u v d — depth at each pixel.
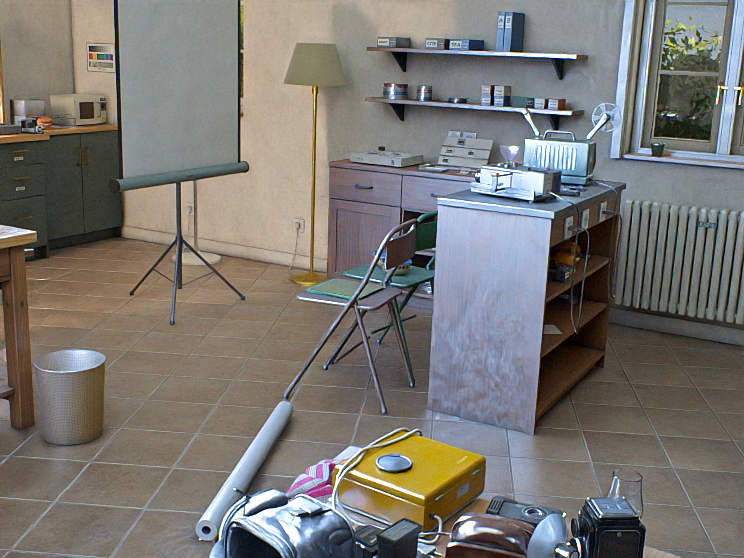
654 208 4.946
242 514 1.765
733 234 4.773
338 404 3.949
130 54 4.638
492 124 5.445
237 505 1.783
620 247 5.083
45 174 6.365
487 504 2.110
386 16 5.652
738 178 4.824
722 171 4.857
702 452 3.602
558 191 3.753
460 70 5.480
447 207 3.697
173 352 4.529
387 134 5.807
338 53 5.870
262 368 4.352
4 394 3.503
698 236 4.862
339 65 5.649
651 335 5.099
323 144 6.058
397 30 5.633
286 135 6.190
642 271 5.052
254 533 1.664
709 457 3.559
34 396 3.912
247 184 6.433
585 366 4.282
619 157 5.081
